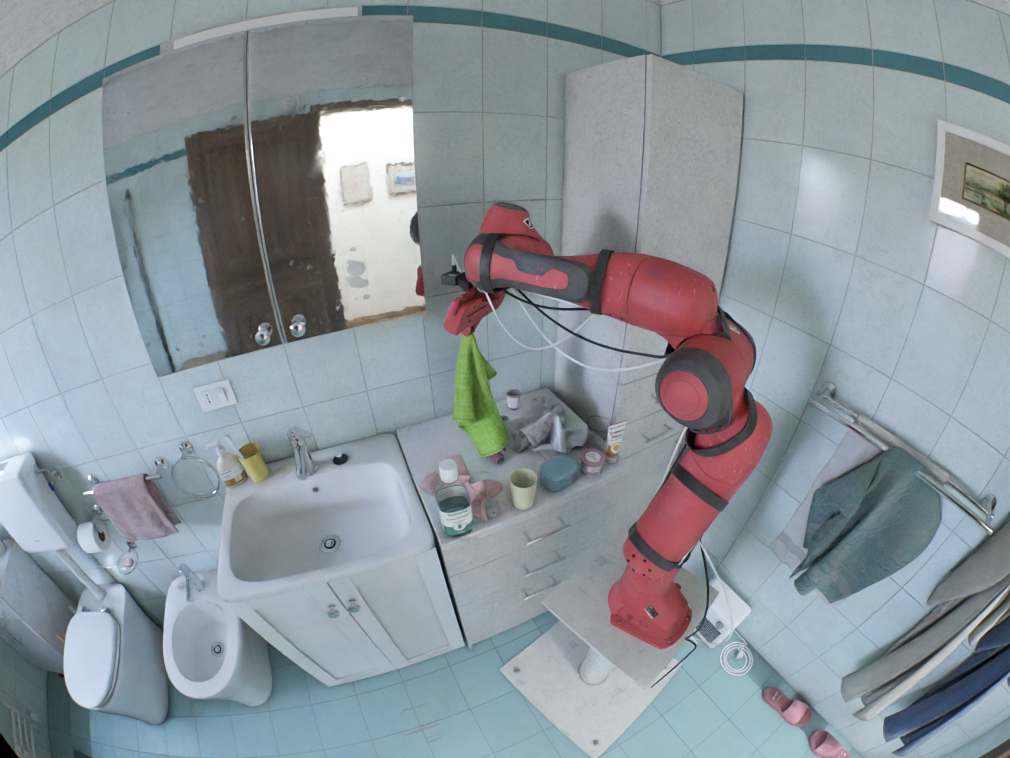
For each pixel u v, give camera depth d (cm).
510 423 116.5
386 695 104.1
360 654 94.3
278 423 97.5
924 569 52.1
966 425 44.7
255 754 67.4
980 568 30.6
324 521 98.8
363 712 96.2
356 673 99.6
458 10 69.3
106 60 31.0
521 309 120.3
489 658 121.9
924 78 32.3
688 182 83.7
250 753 66.9
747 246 97.2
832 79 54.7
